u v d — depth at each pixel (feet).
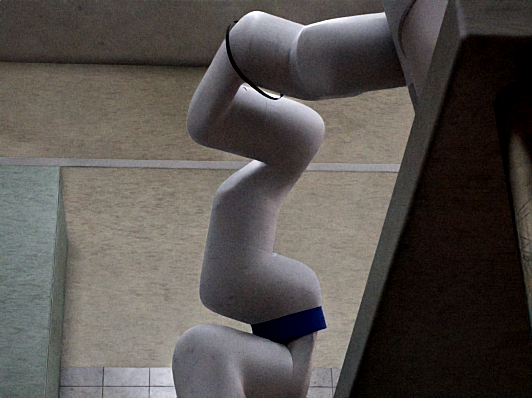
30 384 8.550
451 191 2.358
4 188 9.381
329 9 10.942
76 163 10.835
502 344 2.895
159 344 9.980
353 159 11.107
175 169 10.897
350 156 11.122
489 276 2.630
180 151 11.003
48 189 9.408
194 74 11.478
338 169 11.024
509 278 2.640
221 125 5.009
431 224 2.453
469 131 2.202
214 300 5.056
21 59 11.356
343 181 10.971
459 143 2.231
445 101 2.132
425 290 2.671
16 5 10.764
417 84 2.713
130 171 10.848
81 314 10.068
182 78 11.442
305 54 4.191
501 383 3.071
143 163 10.892
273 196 5.194
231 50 4.806
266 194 5.173
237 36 4.791
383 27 4.029
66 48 11.252
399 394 3.103
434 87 2.192
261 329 5.171
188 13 10.923
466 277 2.631
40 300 8.901
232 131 5.033
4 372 8.582
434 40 2.647
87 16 10.910
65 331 9.975
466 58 2.036
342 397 3.222
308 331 5.164
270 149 5.105
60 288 9.702
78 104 11.189
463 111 2.154
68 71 11.380
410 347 2.892
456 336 2.854
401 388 3.075
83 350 9.899
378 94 11.525
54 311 9.176
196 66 11.522
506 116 2.074
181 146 11.033
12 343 8.704
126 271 10.313
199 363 4.894
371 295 2.807
